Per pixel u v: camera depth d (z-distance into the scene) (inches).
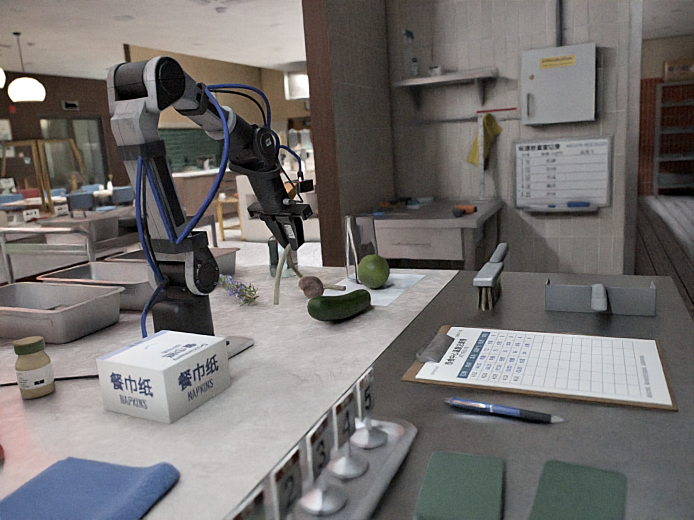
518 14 113.96
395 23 124.06
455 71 121.15
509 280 47.89
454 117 123.25
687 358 29.80
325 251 107.11
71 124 464.55
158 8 199.50
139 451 24.27
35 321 39.29
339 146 103.05
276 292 43.00
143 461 23.45
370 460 22.23
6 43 319.50
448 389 28.15
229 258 56.34
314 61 100.01
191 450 24.06
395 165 130.89
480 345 33.24
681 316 36.21
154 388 26.42
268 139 39.83
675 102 344.48
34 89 297.29
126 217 98.53
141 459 23.62
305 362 32.95
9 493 21.81
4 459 24.37
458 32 119.25
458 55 120.22
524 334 34.52
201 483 21.61
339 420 20.85
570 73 107.97
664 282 44.08
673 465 20.65
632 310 36.98
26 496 21.01
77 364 35.19
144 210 30.30
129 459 23.68
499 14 115.35
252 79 457.30
